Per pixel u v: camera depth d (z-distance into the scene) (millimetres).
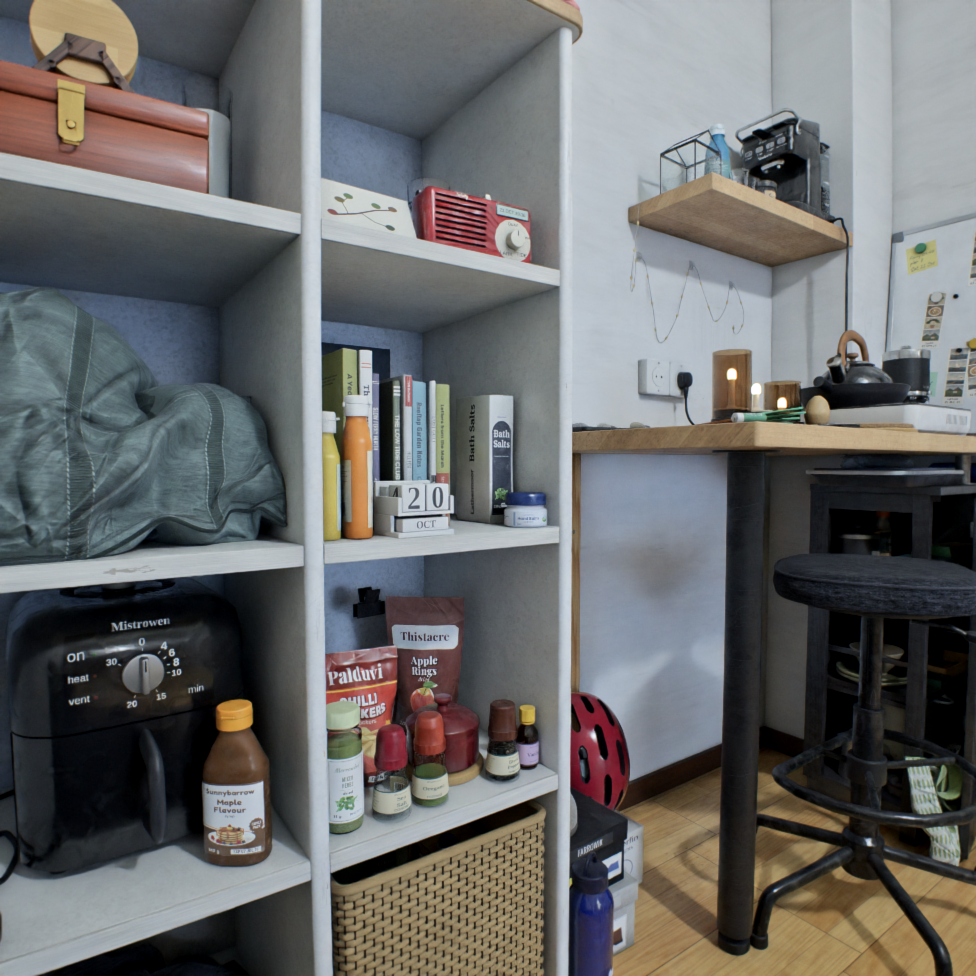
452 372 1123
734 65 1756
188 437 682
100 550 600
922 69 1730
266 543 715
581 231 1450
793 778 1724
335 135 1096
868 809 1018
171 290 895
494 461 944
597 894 940
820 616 1569
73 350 615
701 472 1722
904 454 1549
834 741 1278
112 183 579
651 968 1066
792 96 1807
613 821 1111
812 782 1592
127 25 630
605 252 1495
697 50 1664
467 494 986
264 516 736
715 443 895
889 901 1220
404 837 776
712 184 1338
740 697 1069
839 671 1556
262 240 698
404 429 863
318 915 710
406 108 1079
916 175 1756
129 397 661
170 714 718
